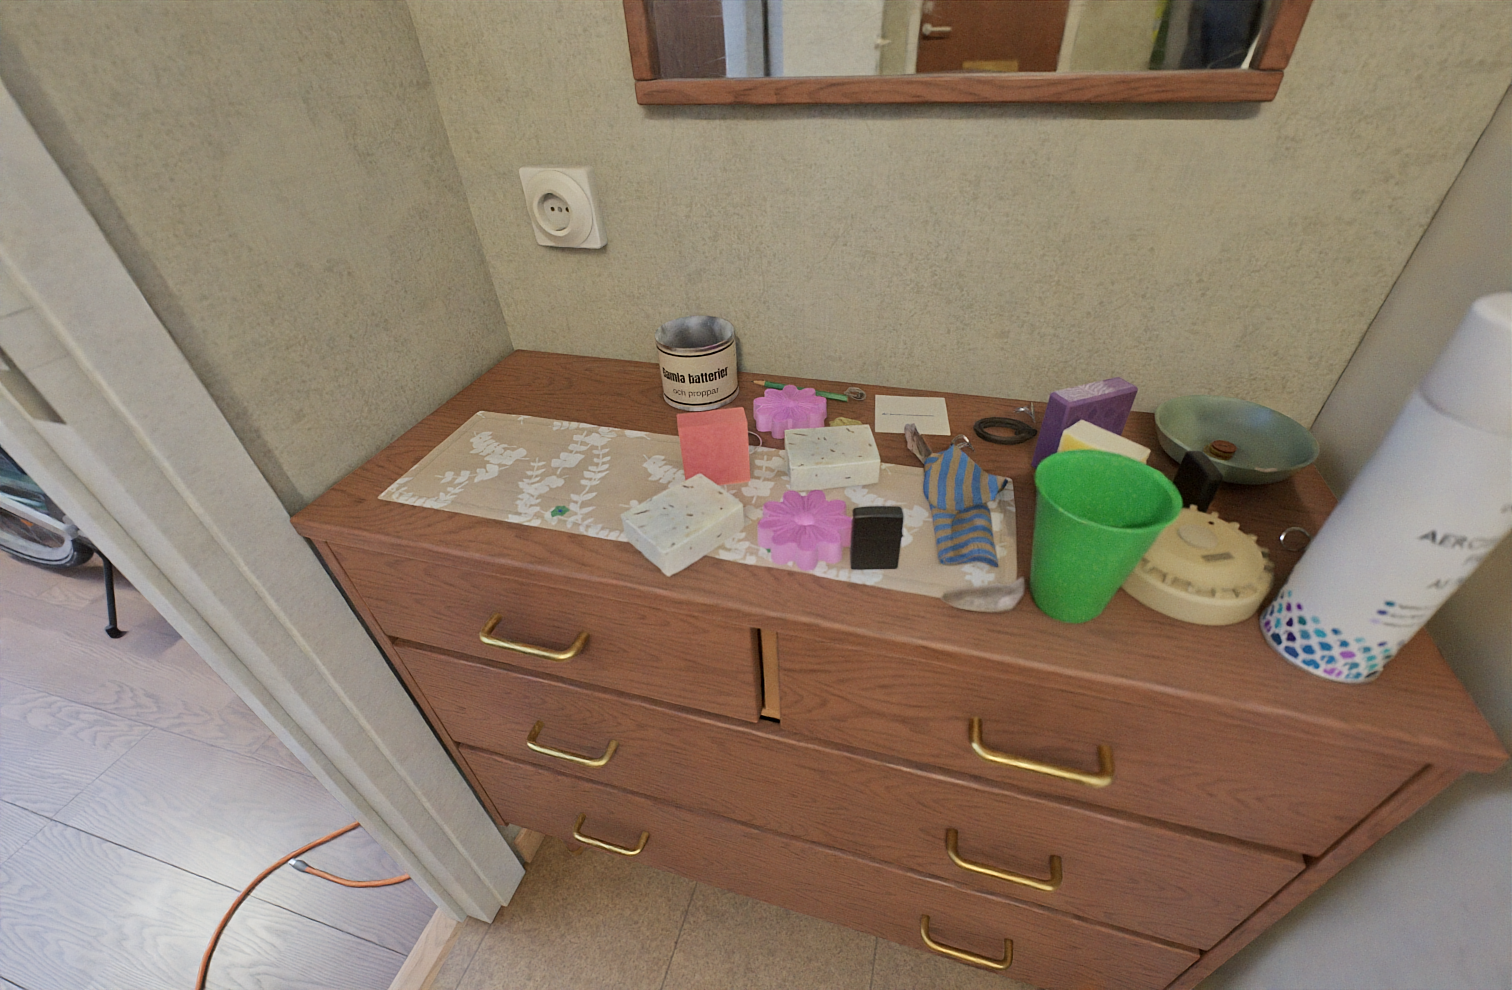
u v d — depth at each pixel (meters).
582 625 0.547
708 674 0.539
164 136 0.459
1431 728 0.372
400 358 0.686
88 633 1.528
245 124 0.508
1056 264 0.614
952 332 0.683
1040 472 0.413
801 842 0.696
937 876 0.664
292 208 0.553
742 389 0.729
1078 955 0.669
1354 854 0.451
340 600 0.642
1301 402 0.628
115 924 1.027
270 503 0.559
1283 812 0.443
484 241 0.775
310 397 0.593
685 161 0.652
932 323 0.683
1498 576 0.411
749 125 0.614
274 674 0.605
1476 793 0.405
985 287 0.645
